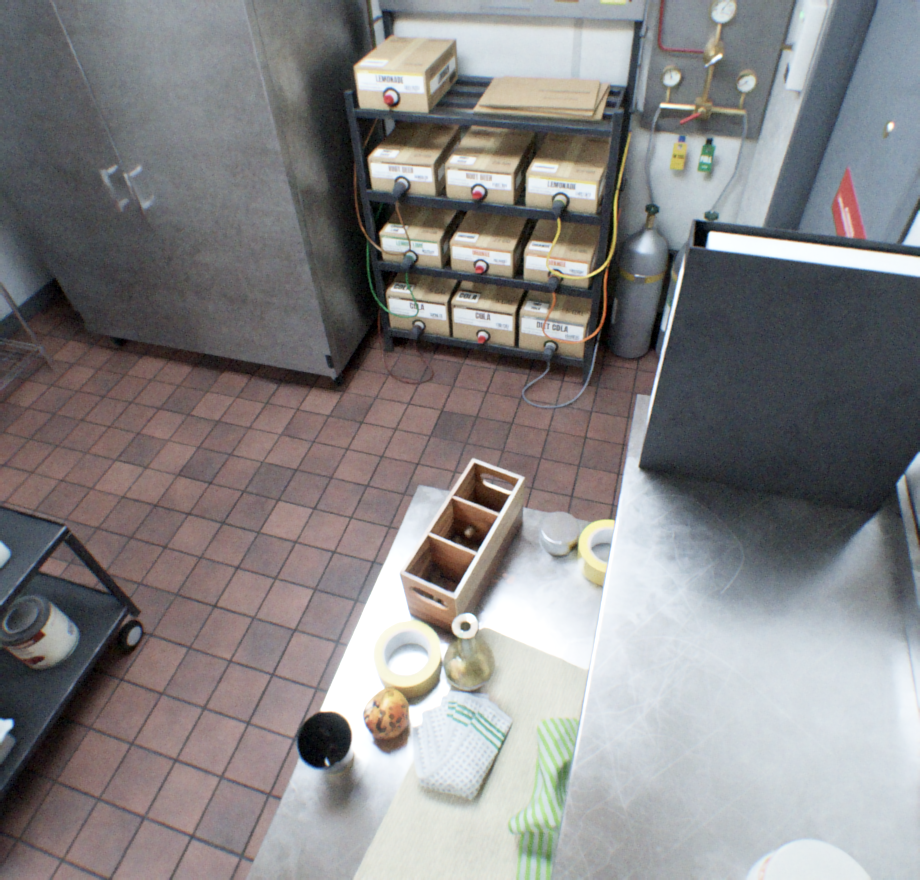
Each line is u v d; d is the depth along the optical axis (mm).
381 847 923
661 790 514
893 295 512
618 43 2276
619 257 2767
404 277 2932
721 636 602
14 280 3295
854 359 563
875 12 1382
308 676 2029
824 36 1478
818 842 441
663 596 633
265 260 2402
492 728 1018
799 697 559
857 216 1263
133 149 2209
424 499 1361
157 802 1790
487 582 1203
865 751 526
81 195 2438
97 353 3202
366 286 2882
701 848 485
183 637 2135
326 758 1008
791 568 647
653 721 552
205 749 1886
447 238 2683
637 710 559
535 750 1007
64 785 1831
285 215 2224
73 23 1930
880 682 565
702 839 489
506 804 956
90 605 2007
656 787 516
